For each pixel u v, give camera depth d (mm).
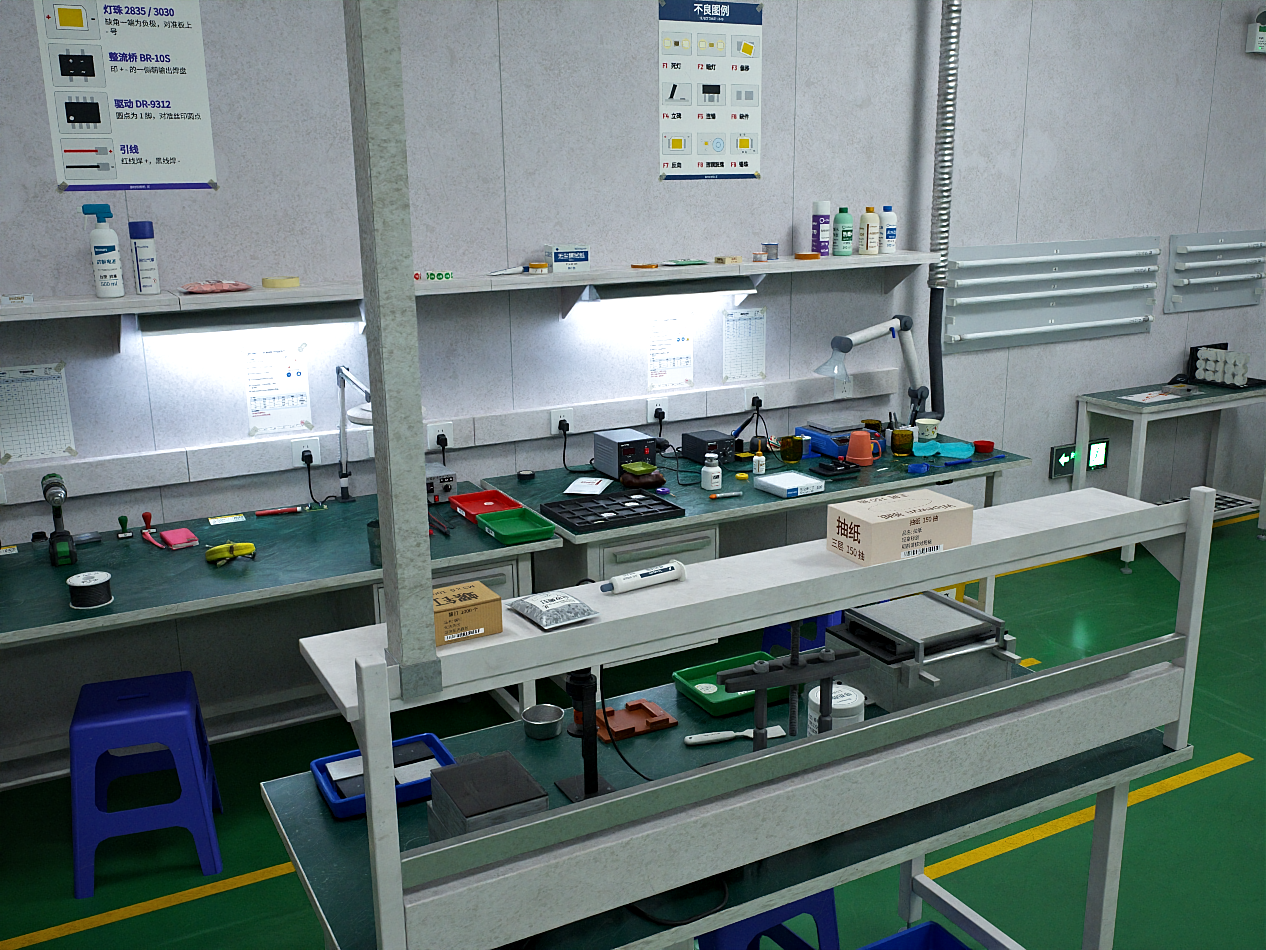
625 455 3951
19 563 3213
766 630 4179
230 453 3596
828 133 4420
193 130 3388
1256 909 2889
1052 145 4965
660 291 4007
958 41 4376
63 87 3212
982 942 2548
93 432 3437
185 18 3316
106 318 3388
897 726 1771
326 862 1806
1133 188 5248
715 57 4127
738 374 4462
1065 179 5042
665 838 1600
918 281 4780
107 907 2954
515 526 3458
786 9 4221
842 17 4339
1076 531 1899
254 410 3641
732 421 4497
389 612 1401
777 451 4361
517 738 2192
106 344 3403
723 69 4152
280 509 3642
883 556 1815
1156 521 1989
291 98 3496
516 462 4103
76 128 3248
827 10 4302
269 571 3123
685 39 4058
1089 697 1967
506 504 3672
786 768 1682
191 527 3519
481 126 3786
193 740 3022
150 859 3158
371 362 1329
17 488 3338
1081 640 4524
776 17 4209
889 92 4511
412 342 1302
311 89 3517
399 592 1359
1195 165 5406
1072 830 3240
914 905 2756
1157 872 3044
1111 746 2134
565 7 3833
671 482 3952
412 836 1874
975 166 4791
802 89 4325
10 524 3386
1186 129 5327
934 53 4572
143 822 3010
